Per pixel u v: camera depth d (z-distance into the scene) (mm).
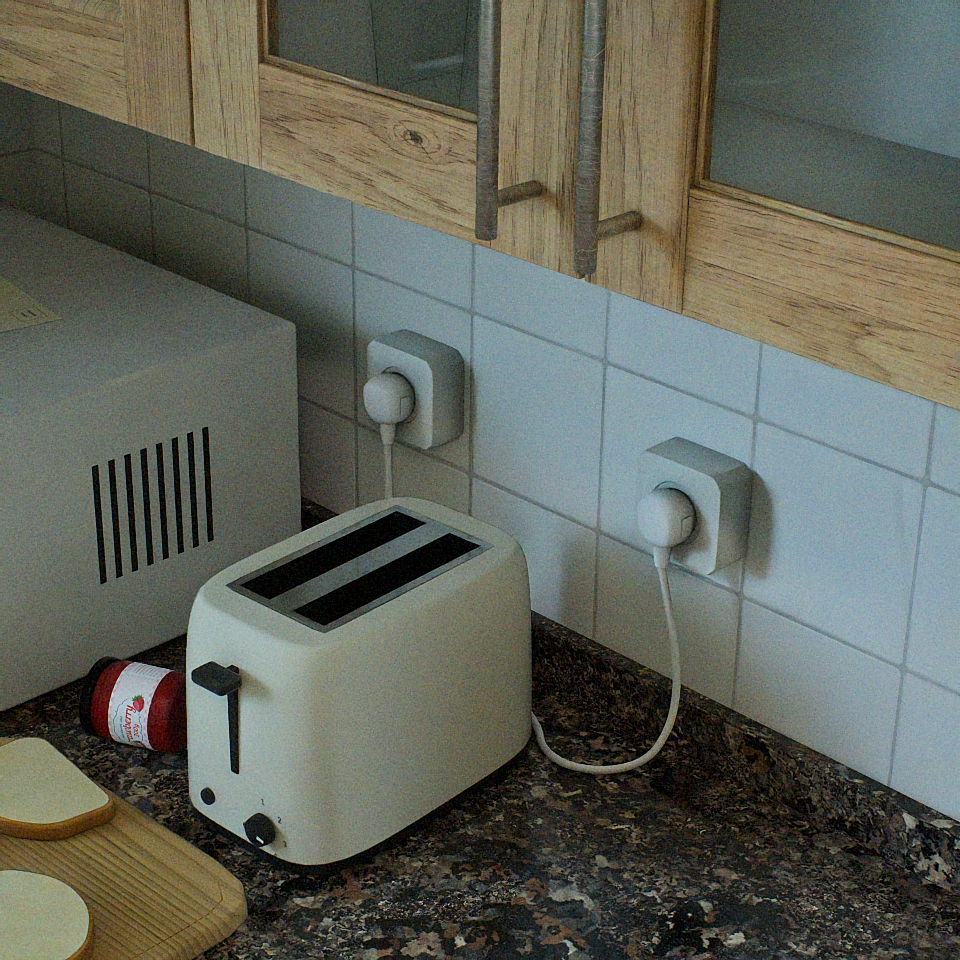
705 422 1535
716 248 1036
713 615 1590
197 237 1940
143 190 1982
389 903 1451
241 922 1422
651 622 1644
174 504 1709
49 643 1660
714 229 1034
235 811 1487
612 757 1627
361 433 1846
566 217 1107
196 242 1944
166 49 1325
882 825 1500
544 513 1698
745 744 1578
